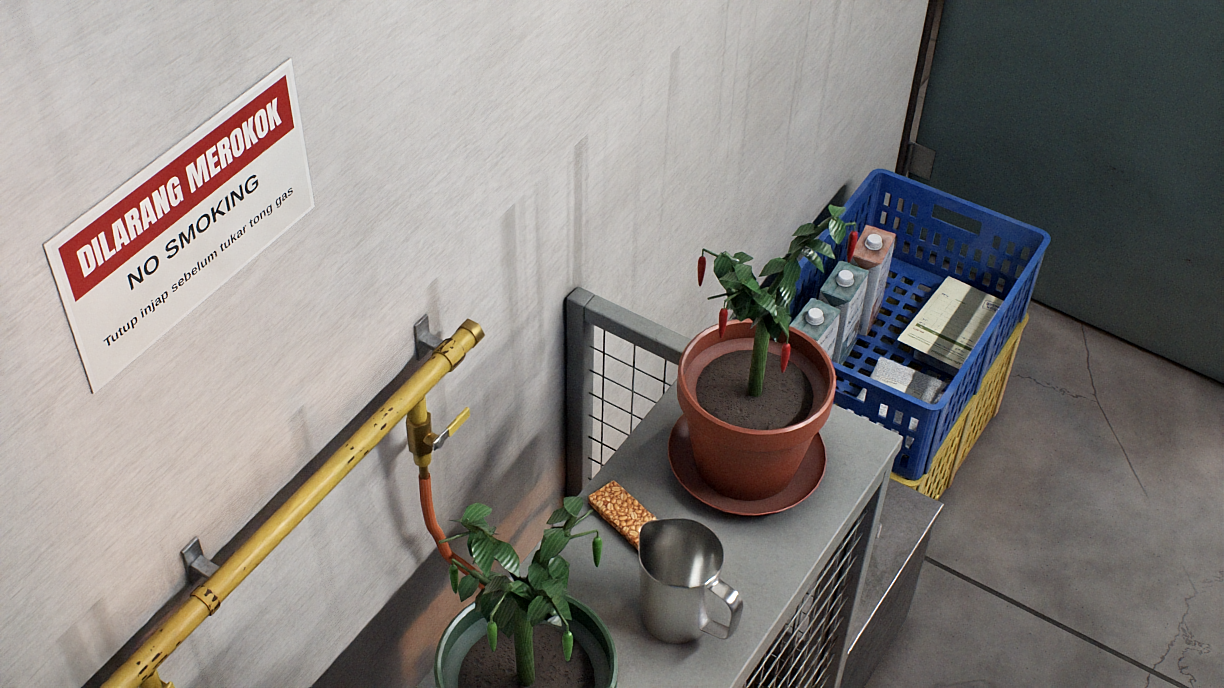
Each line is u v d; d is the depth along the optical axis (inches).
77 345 52.35
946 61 123.96
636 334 82.90
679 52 84.18
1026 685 108.02
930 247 119.34
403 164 65.16
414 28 61.65
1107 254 125.73
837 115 112.18
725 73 90.95
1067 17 115.00
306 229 61.10
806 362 73.72
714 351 74.33
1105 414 124.97
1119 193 121.51
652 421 78.17
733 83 92.66
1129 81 115.06
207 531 64.14
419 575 83.85
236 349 60.46
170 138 52.08
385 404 69.33
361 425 71.47
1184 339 126.15
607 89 78.60
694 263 99.83
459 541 86.50
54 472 54.21
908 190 117.05
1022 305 115.22
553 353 86.69
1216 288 121.33
